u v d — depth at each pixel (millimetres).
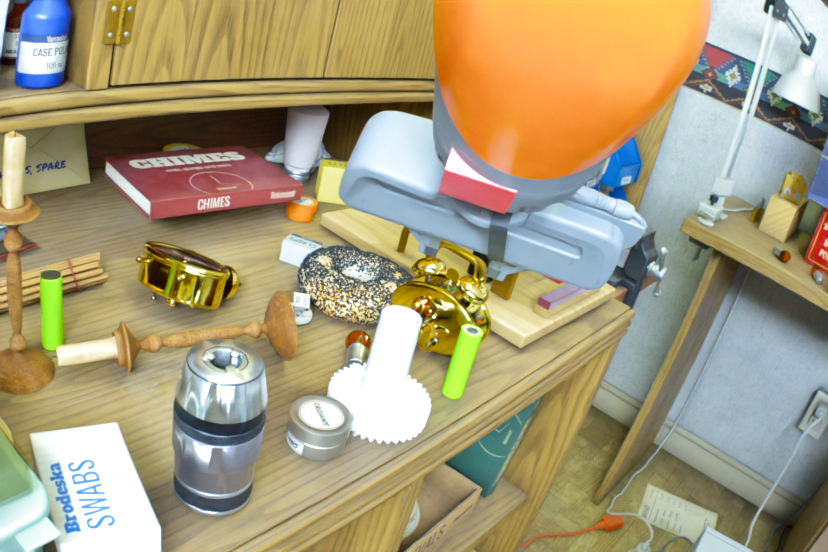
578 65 254
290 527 426
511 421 931
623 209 424
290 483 460
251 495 441
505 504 962
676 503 1579
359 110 1047
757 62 1131
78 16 517
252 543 405
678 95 1568
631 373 1813
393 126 449
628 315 835
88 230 702
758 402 1585
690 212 1617
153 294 600
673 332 1710
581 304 779
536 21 245
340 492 465
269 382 555
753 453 1614
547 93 273
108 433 397
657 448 1778
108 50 522
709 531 695
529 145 314
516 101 286
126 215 754
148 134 892
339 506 458
